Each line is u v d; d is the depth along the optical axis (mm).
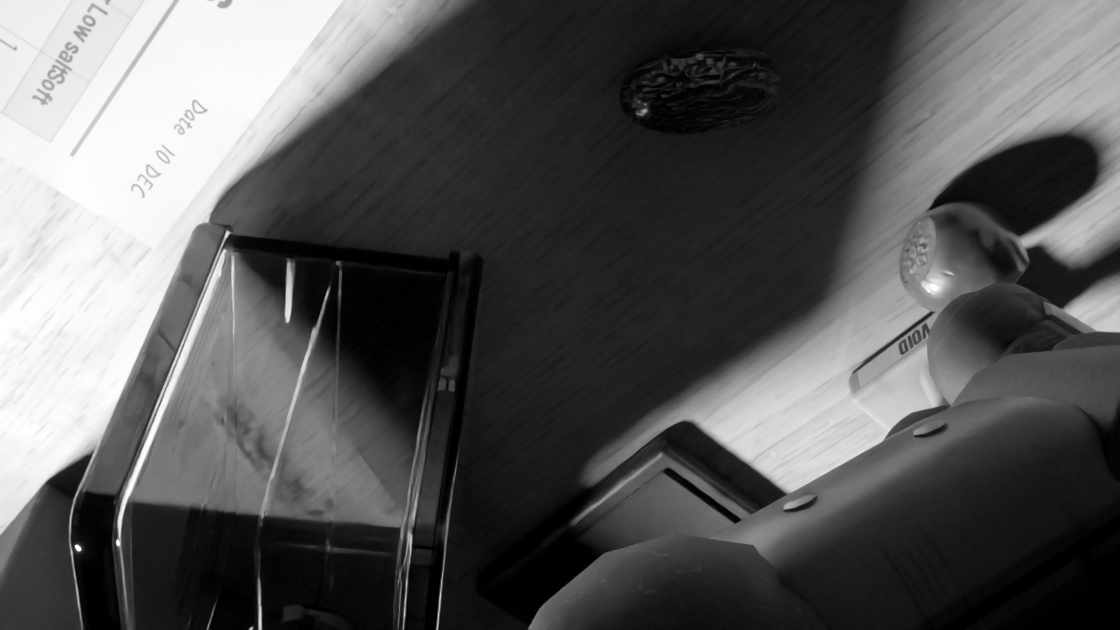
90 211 476
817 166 455
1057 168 452
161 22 432
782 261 477
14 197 474
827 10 422
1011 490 80
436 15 428
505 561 562
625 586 76
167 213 474
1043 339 135
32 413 532
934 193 459
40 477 552
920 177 456
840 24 425
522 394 517
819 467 533
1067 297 481
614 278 484
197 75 442
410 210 471
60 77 445
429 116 449
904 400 489
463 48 435
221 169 464
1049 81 433
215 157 460
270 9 428
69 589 527
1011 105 439
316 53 438
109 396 525
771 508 87
